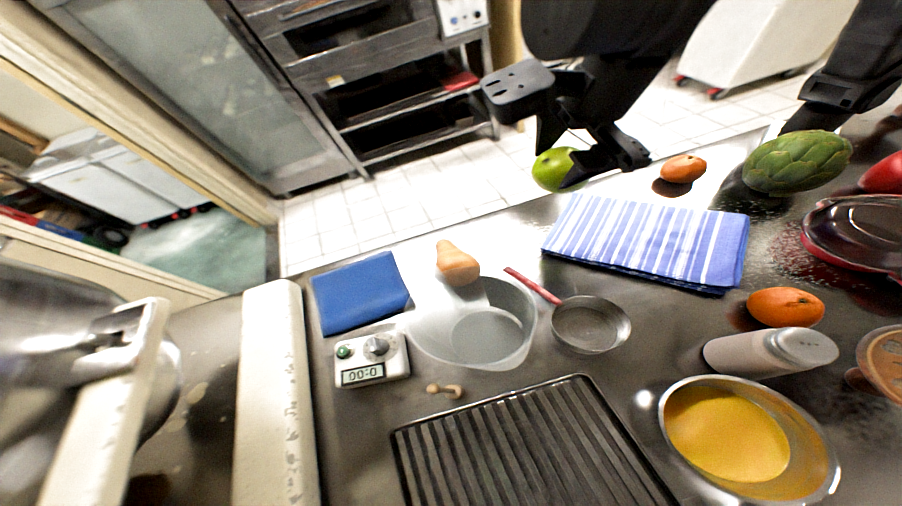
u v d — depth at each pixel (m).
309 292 0.522
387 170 2.140
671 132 1.774
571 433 0.322
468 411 0.355
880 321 0.329
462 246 0.513
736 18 1.531
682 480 0.286
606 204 0.489
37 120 1.916
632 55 0.213
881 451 0.271
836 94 0.395
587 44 0.172
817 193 0.436
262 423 0.354
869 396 0.294
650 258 0.417
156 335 0.251
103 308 0.276
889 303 0.337
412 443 0.332
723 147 0.525
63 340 0.231
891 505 0.251
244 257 1.893
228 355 0.478
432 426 0.354
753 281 0.381
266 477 0.318
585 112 0.253
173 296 1.046
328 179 2.228
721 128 1.710
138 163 1.821
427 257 0.514
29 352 0.211
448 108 2.009
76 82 1.134
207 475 0.377
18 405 0.199
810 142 0.375
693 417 0.299
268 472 0.321
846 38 0.335
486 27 1.410
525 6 0.184
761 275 0.383
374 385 0.401
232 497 0.315
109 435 0.195
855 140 0.477
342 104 1.925
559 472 0.305
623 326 0.357
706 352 0.335
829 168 0.376
